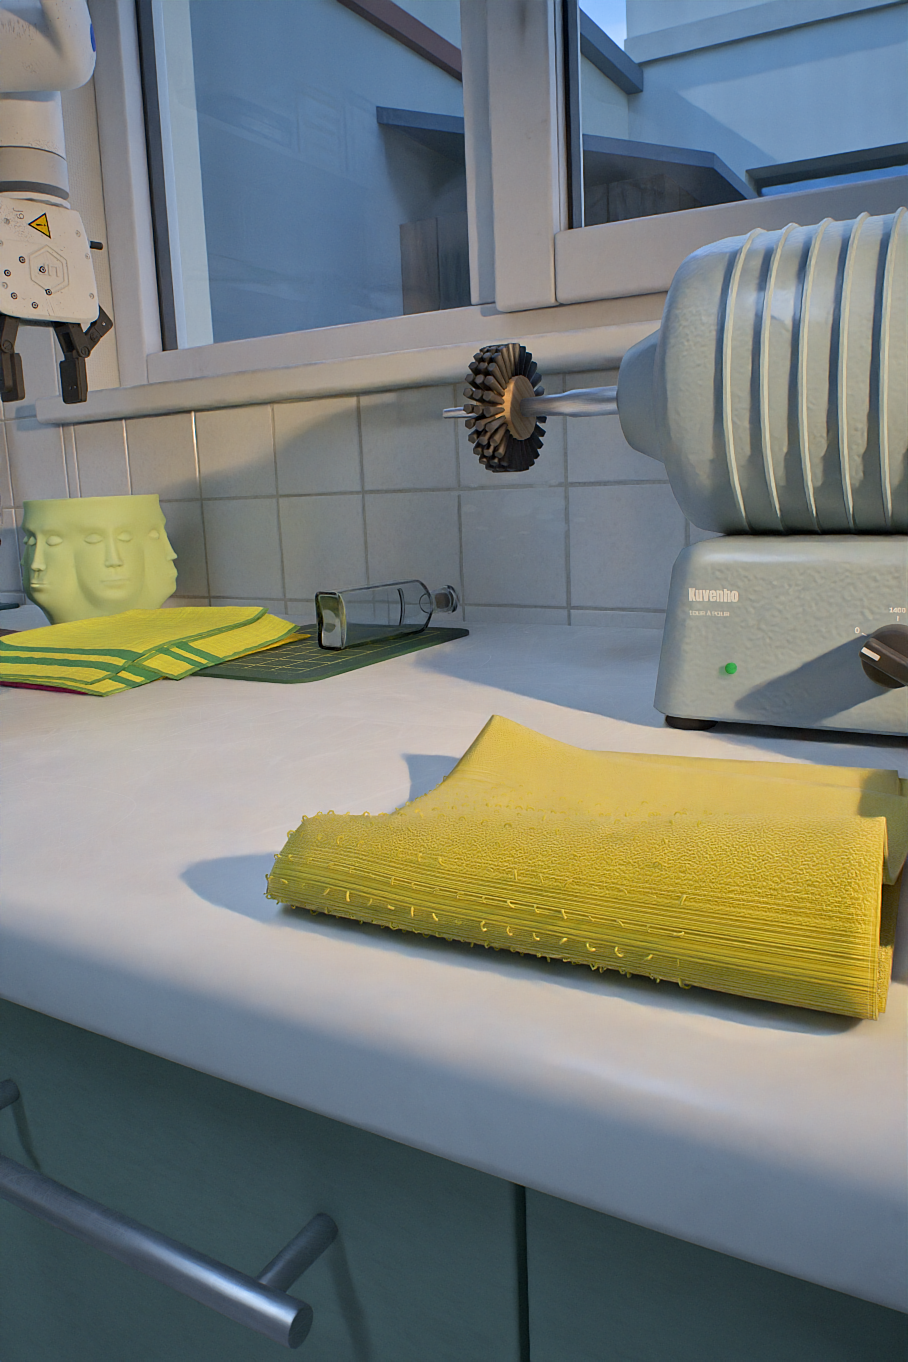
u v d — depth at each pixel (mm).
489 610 917
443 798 365
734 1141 203
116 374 1202
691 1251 247
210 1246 346
